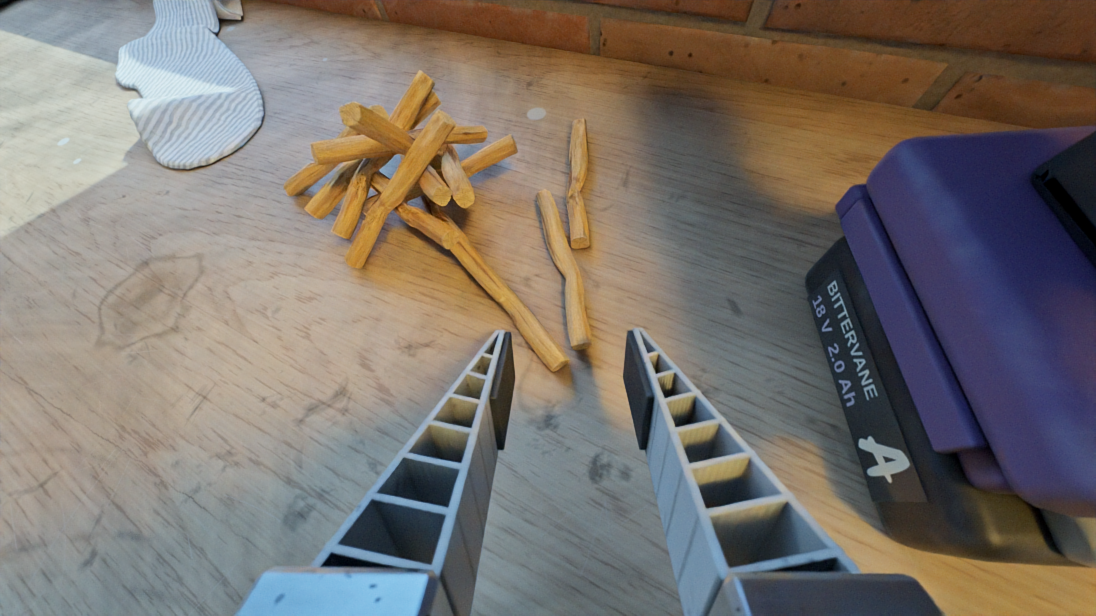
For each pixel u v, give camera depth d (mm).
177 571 148
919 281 108
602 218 207
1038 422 80
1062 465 76
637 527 137
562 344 174
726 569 54
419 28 332
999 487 93
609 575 131
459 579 65
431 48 313
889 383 122
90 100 338
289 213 238
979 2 179
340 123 277
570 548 136
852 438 138
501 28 305
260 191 251
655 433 91
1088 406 75
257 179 257
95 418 184
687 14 240
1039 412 80
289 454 165
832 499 134
